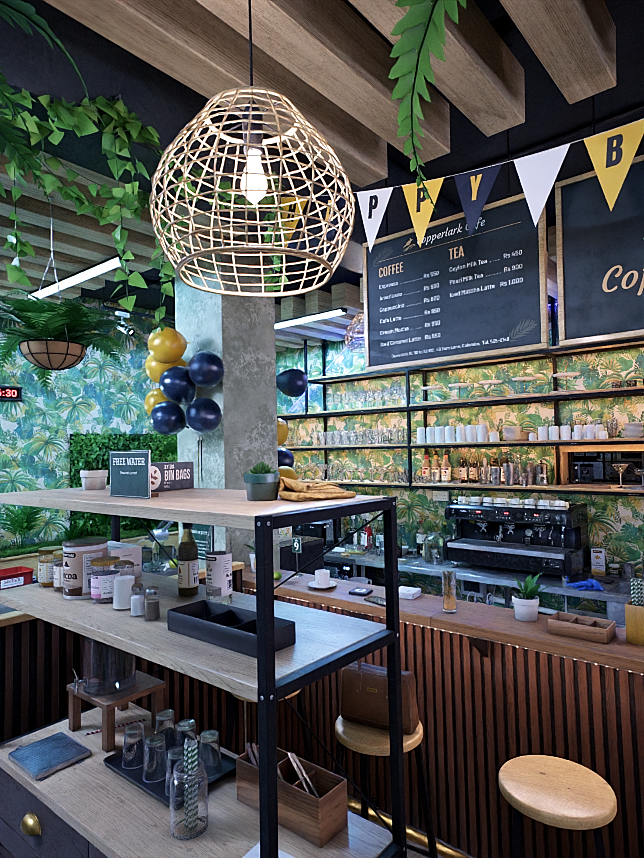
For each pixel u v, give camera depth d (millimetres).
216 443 3335
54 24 1584
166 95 1856
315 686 3007
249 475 1365
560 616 2175
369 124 1991
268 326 3608
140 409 5672
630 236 1839
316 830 1363
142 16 1495
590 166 3021
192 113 1934
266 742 1044
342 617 1486
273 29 1541
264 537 1055
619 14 1974
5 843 1769
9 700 2104
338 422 5970
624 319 1847
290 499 1345
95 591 1681
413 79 613
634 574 4085
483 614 2328
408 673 2102
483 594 4840
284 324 4948
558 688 2210
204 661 1201
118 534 2218
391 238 2417
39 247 3241
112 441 5368
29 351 2374
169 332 3177
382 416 5612
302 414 5862
